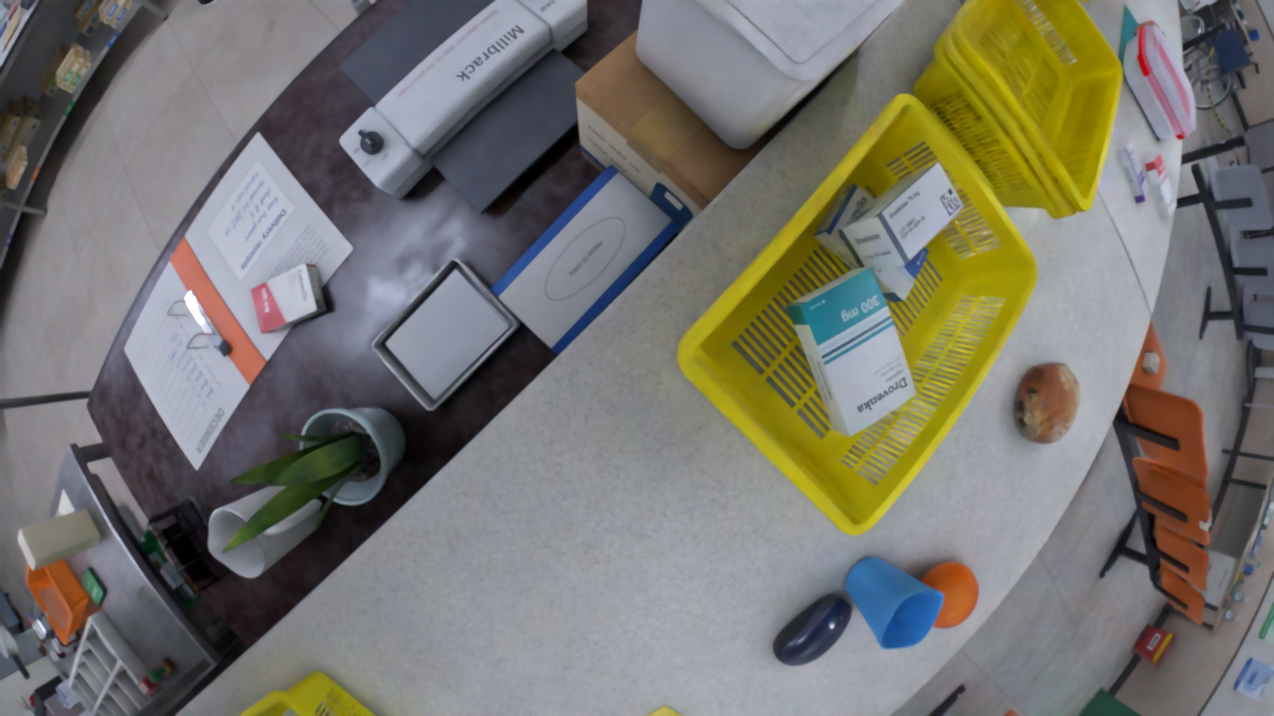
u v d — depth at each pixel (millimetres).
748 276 312
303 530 568
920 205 312
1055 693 1188
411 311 645
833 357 333
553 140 632
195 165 1449
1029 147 303
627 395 396
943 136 320
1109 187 409
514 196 663
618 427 394
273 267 655
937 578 338
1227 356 1327
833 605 359
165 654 528
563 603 381
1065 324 395
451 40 594
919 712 1246
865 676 367
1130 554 1134
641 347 399
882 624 286
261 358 645
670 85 435
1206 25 931
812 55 285
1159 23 442
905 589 294
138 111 1478
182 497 628
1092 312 396
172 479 630
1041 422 348
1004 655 1254
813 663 371
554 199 662
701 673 373
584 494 390
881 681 365
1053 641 1240
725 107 385
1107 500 1303
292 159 671
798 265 399
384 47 646
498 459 392
